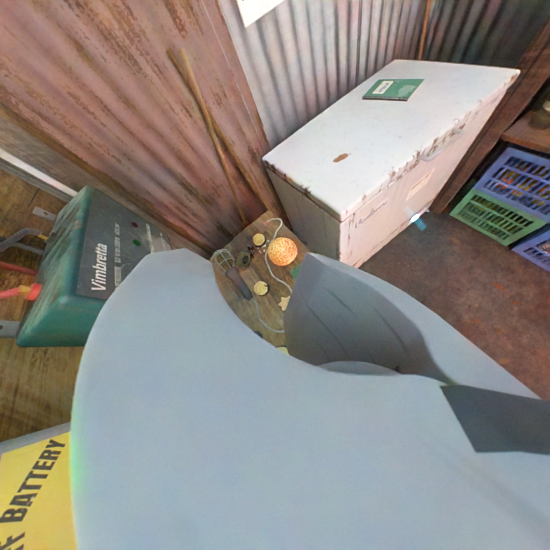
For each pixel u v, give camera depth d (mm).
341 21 640
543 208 781
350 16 645
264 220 719
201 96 551
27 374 157
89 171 525
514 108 605
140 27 410
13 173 294
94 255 220
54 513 91
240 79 615
